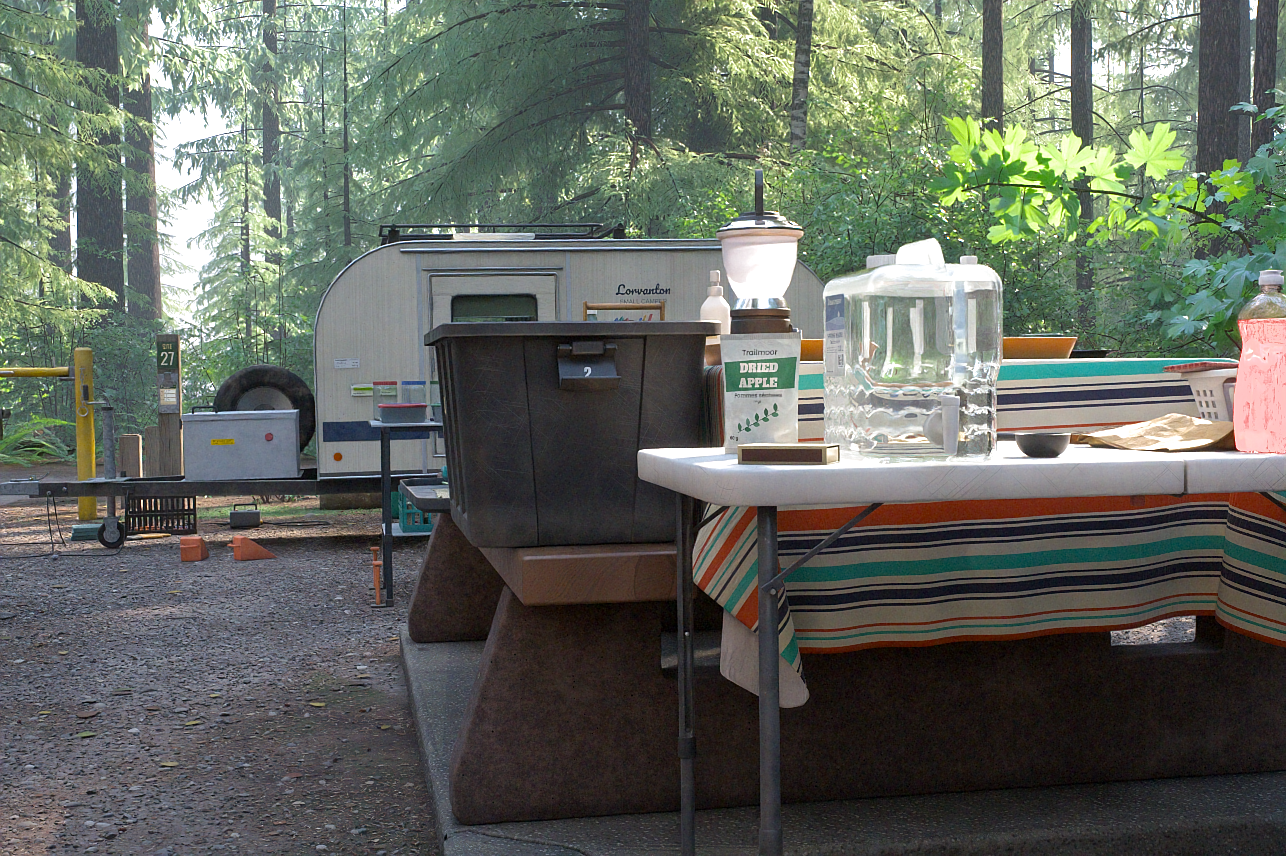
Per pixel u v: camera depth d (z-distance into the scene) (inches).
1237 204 262.25
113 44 989.57
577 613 109.29
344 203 1013.87
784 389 87.18
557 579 101.08
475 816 108.37
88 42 979.52
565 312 320.53
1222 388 92.15
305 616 231.67
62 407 861.99
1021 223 298.88
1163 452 83.88
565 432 105.30
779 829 75.94
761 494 73.57
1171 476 77.39
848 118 775.74
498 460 104.38
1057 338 110.61
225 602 247.96
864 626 104.43
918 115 756.35
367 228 1023.53
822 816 109.60
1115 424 106.89
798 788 112.87
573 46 697.26
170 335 400.17
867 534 104.07
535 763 109.07
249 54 1578.09
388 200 1090.90
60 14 1322.33
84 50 980.36
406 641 186.02
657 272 323.99
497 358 103.64
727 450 88.93
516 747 108.77
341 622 225.31
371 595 253.20
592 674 109.64
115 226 987.40
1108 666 117.29
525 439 104.59
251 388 354.83
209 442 323.84
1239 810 109.93
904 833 105.30
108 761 143.80
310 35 1664.95
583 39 670.19
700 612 190.92
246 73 1460.51
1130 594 107.87
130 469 440.83
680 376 106.20
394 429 238.62
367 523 383.31
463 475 110.40
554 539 105.94
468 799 108.24
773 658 75.48
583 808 109.84
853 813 110.26
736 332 115.56
